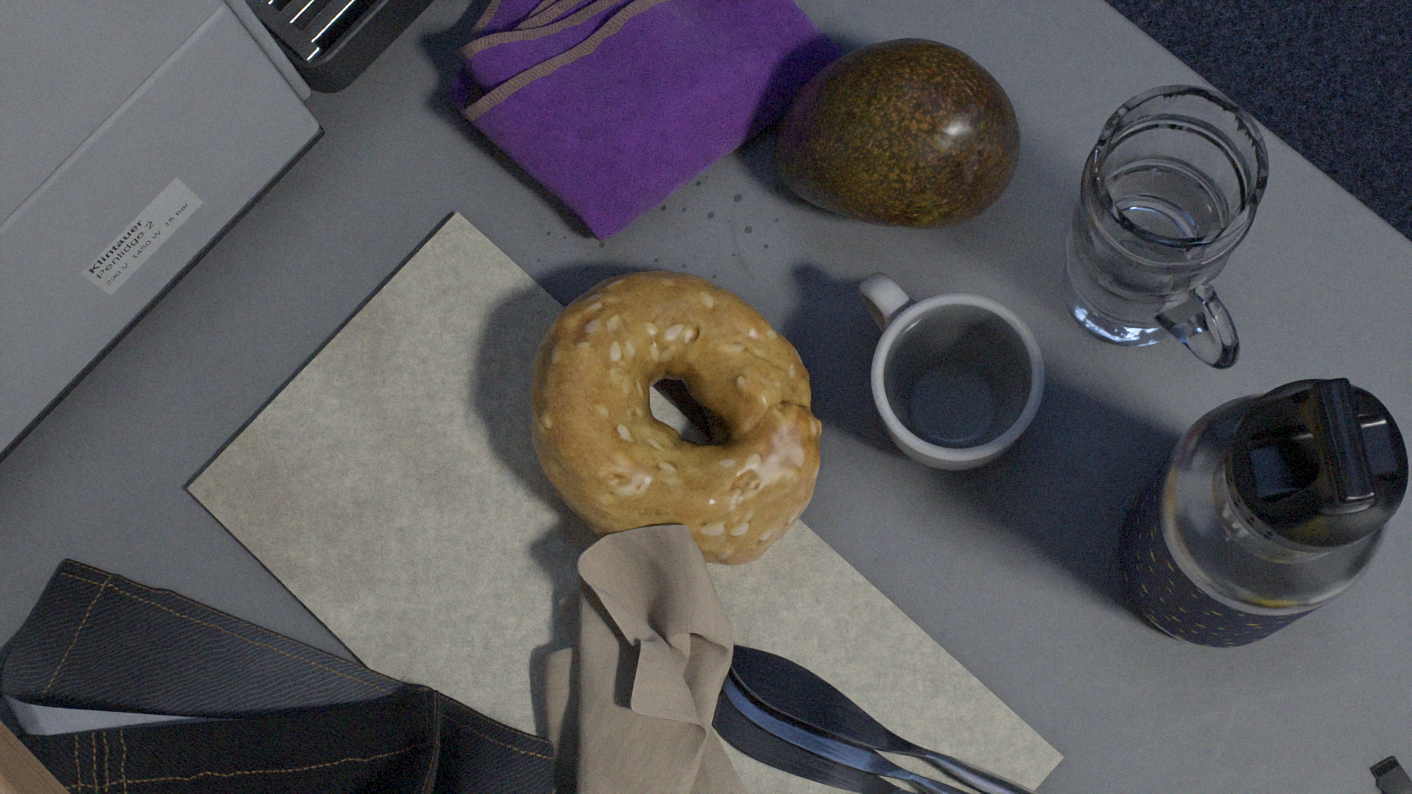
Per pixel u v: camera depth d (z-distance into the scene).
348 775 0.750
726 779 0.740
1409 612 0.735
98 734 0.738
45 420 0.803
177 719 0.757
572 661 0.743
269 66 0.736
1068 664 0.743
